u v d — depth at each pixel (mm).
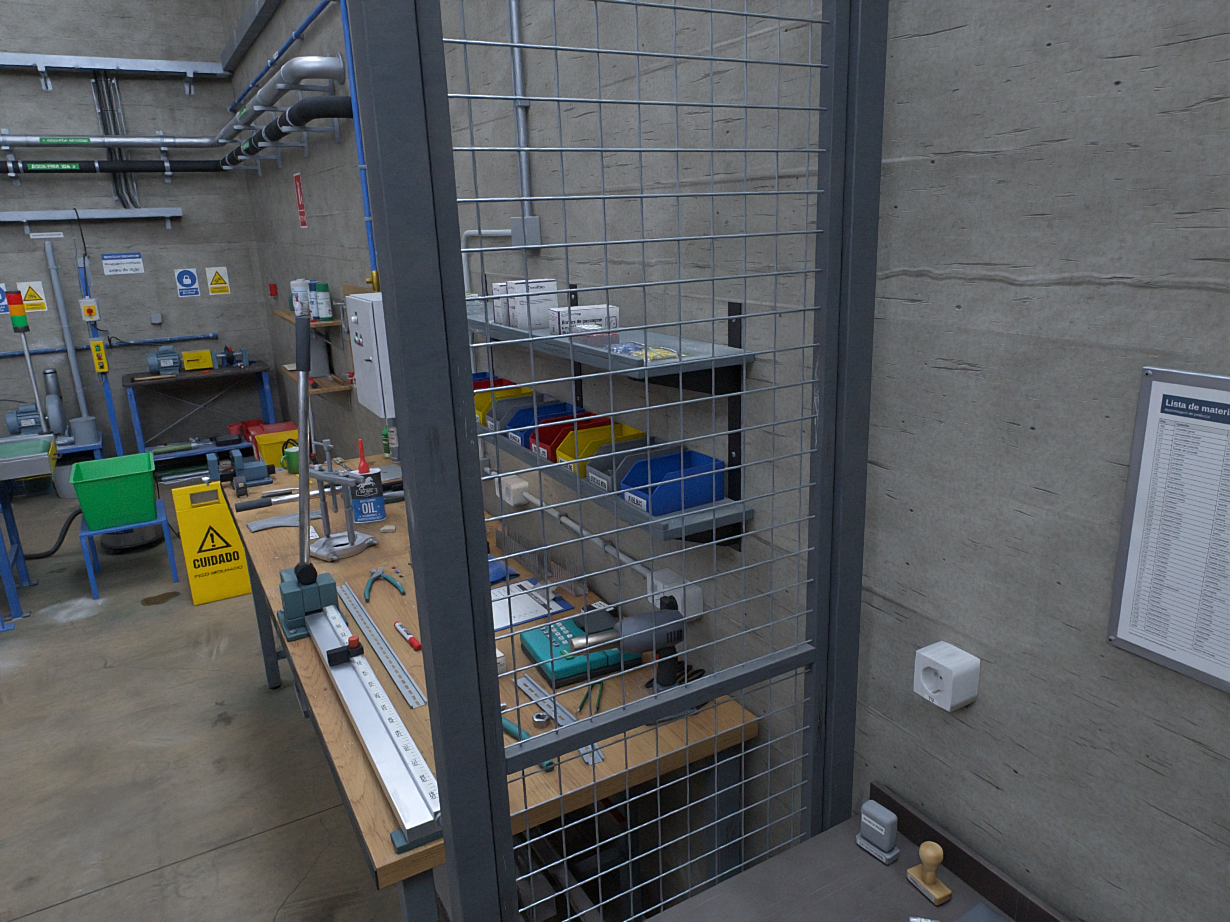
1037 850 1132
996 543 1106
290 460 3323
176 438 6821
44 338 6235
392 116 799
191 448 6498
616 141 1756
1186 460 871
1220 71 797
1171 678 935
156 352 6430
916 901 1157
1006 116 993
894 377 1209
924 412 1173
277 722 3271
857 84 1064
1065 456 1000
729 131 1435
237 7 5626
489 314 2195
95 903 2419
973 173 1043
